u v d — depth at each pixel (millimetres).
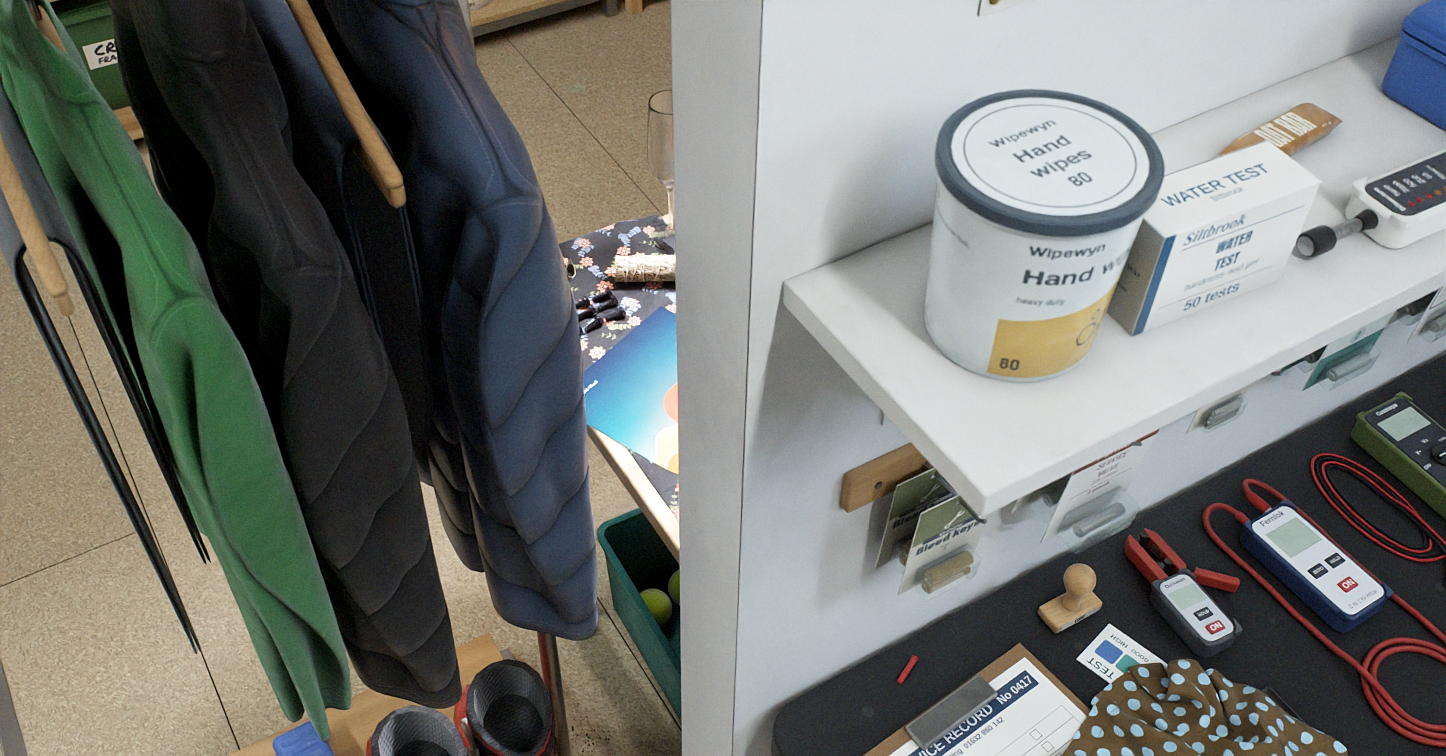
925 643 1388
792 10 768
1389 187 955
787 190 864
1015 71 909
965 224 785
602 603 2297
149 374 986
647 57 3445
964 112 819
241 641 2237
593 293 1729
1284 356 888
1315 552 1443
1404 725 1330
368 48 1041
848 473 1130
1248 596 1437
